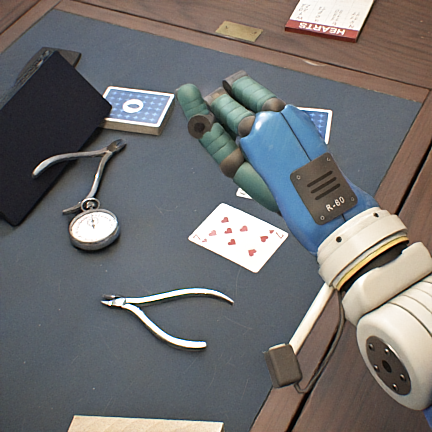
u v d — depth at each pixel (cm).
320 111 103.6
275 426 73.5
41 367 79.0
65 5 123.6
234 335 80.6
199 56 113.0
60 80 99.3
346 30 114.6
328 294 56.8
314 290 84.0
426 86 106.3
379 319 52.3
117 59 113.4
